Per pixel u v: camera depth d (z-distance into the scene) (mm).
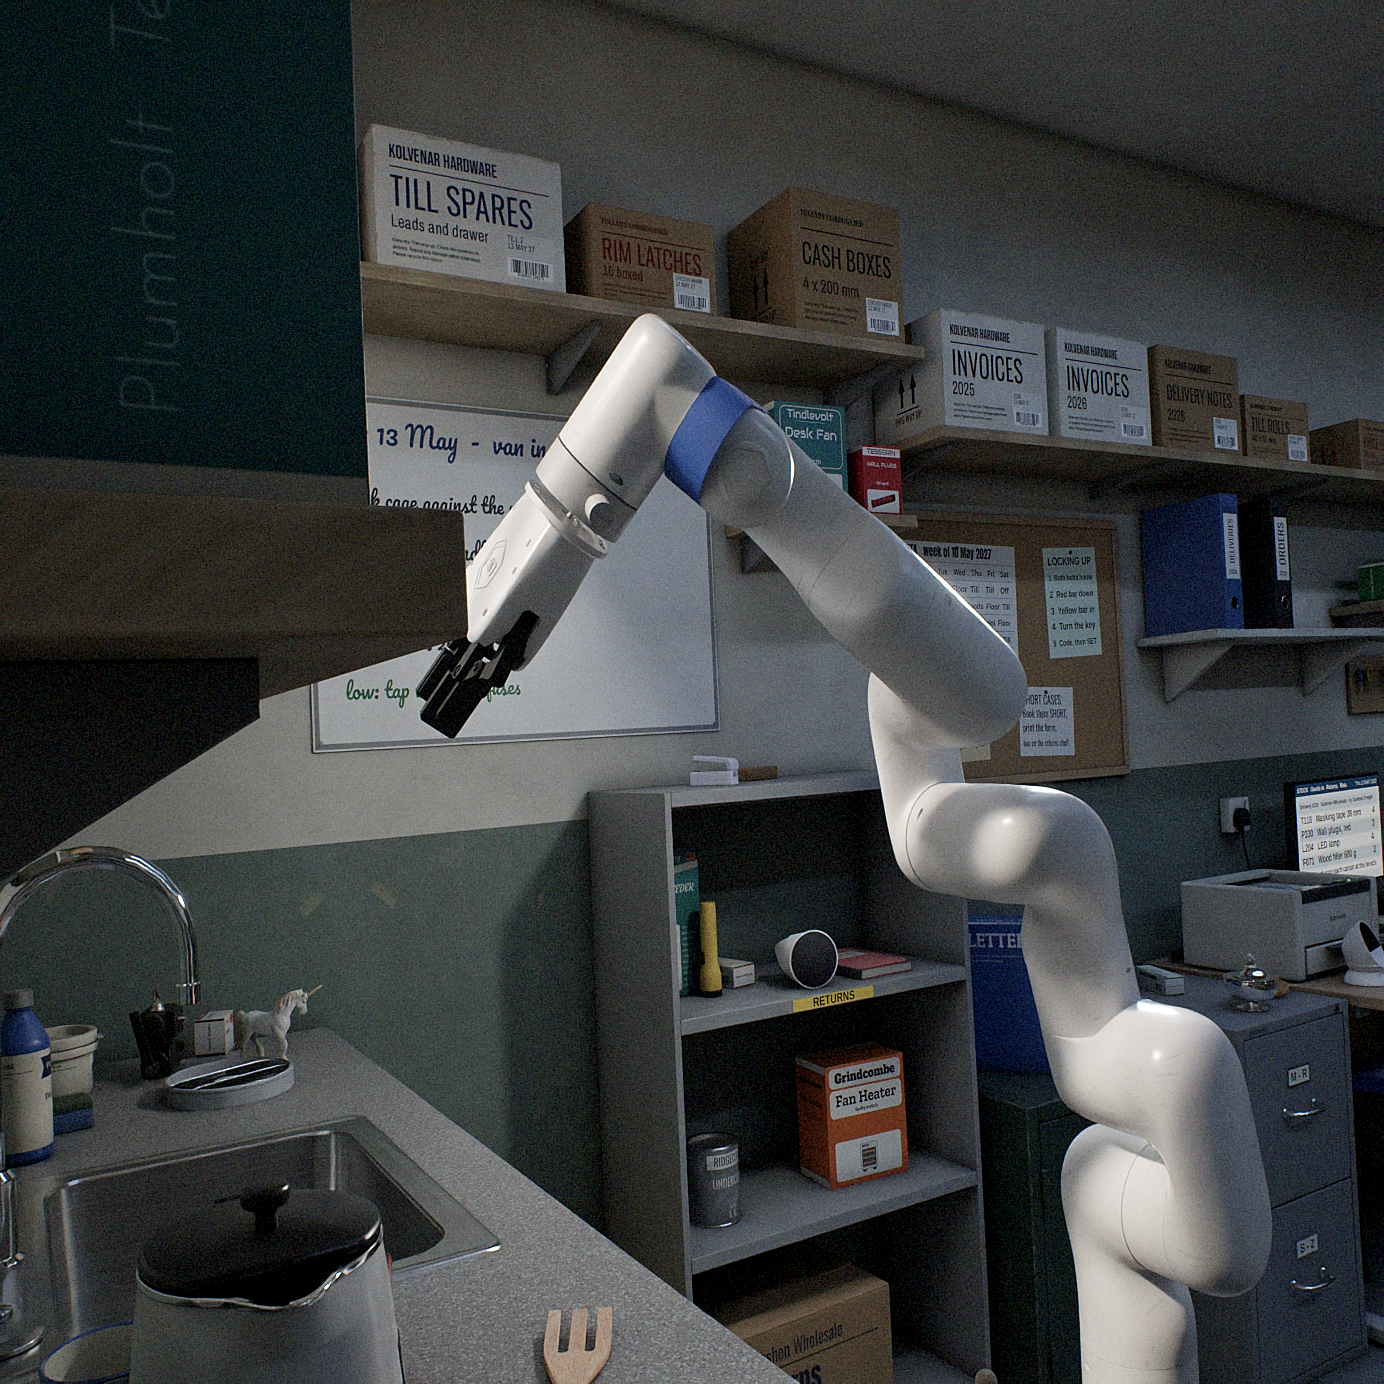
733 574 2716
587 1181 2466
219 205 261
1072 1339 2559
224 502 229
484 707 2395
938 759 1038
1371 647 3968
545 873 2449
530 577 846
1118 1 2706
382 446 2316
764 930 2713
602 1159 2477
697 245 2414
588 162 2577
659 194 2663
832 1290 2432
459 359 2408
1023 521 3159
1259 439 3313
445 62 2423
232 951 2141
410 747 2316
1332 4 2770
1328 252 3952
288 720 2208
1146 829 3370
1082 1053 967
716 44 2759
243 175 264
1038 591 3182
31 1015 1518
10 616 210
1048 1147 2548
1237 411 3254
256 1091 1724
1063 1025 979
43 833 249
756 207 2794
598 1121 2484
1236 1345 2613
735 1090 2654
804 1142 2575
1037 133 3279
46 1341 1015
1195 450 3156
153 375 253
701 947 2402
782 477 842
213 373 259
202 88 260
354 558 241
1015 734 3116
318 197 273
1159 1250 938
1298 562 3785
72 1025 1871
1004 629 3113
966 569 3056
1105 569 3315
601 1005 2464
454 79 2431
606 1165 2461
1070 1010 973
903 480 2983
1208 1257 907
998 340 2813
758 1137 2679
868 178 2969
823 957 2417
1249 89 3124
